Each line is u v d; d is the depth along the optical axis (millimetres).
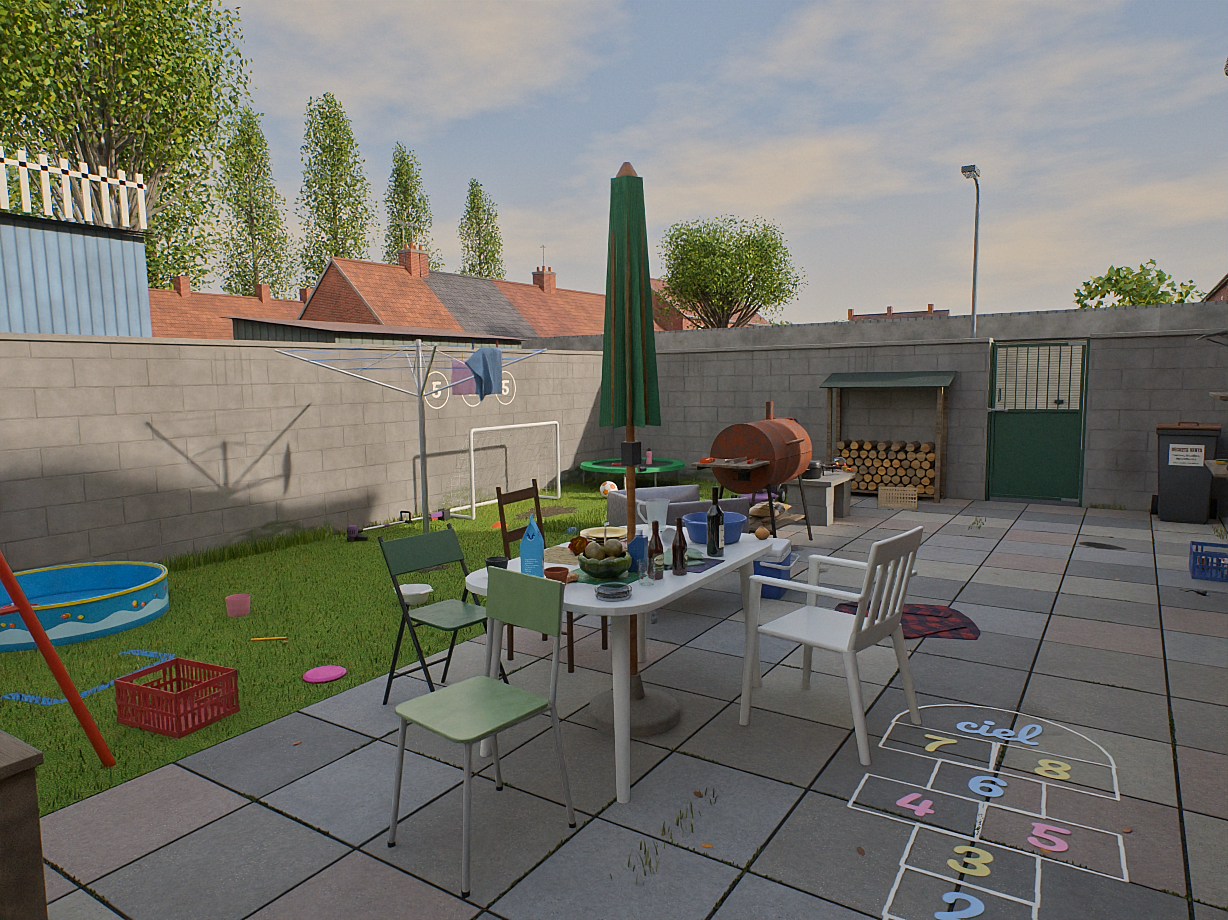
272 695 3782
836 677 3884
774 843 2529
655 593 2824
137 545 6166
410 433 8433
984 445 9003
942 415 9216
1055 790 2829
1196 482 7481
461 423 9069
